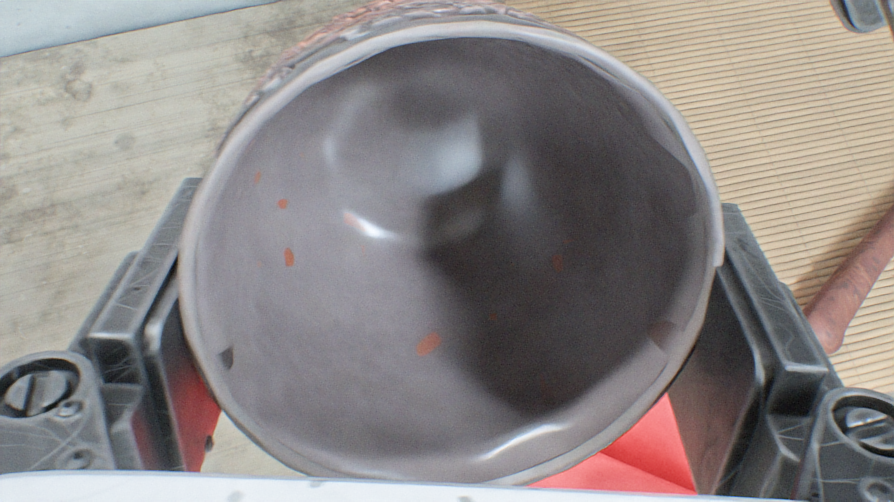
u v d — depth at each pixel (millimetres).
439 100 152
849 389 90
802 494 77
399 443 126
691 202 107
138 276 98
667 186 112
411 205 162
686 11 472
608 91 108
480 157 159
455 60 147
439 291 158
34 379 88
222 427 369
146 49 434
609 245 135
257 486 58
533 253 154
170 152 414
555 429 126
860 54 473
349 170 156
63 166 406
